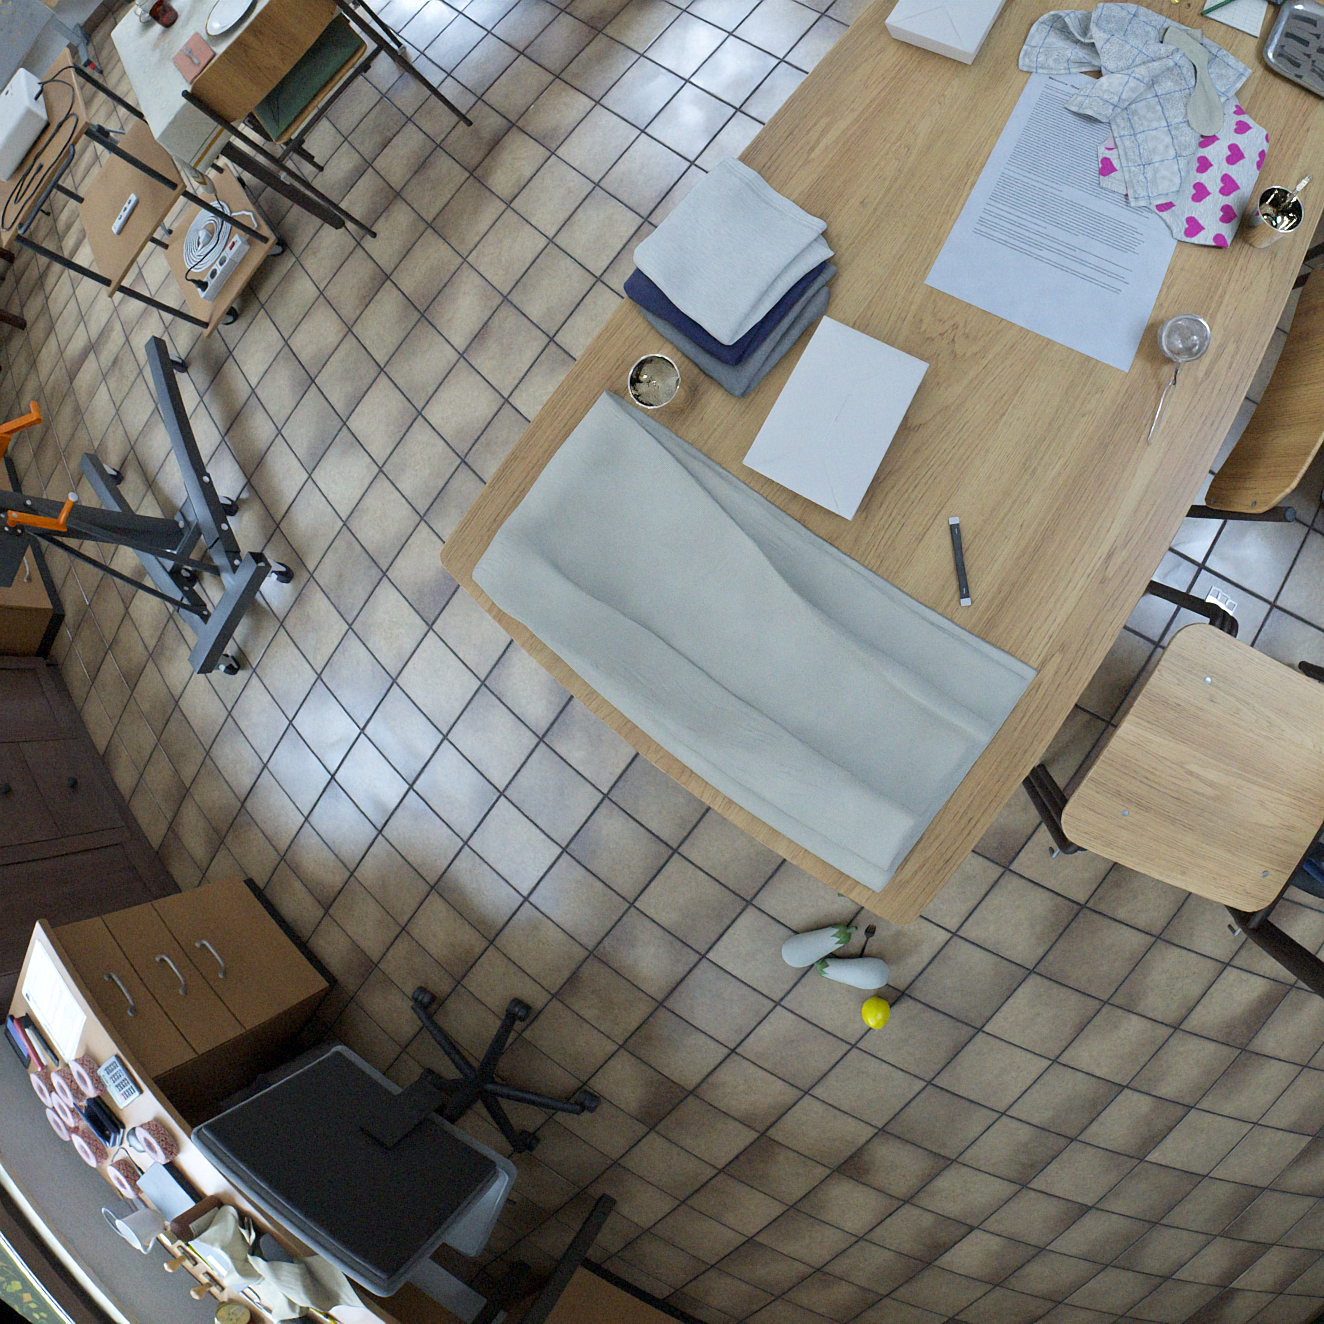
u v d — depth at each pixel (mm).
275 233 1910
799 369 881
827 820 638
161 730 1177
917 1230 651
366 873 1082
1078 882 1125
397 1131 440
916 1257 597
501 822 1189
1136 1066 879
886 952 1067
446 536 1503
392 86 2137
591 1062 892
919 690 708
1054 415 885
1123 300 945
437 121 2052
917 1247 617
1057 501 838
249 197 1981
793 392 868
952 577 805
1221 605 1039
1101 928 1067
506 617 788
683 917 1104
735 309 924
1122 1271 522
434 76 2137
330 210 1848
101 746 1107
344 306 1786
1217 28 1138
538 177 1937
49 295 1853
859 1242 628
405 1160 389
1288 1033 869
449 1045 815
